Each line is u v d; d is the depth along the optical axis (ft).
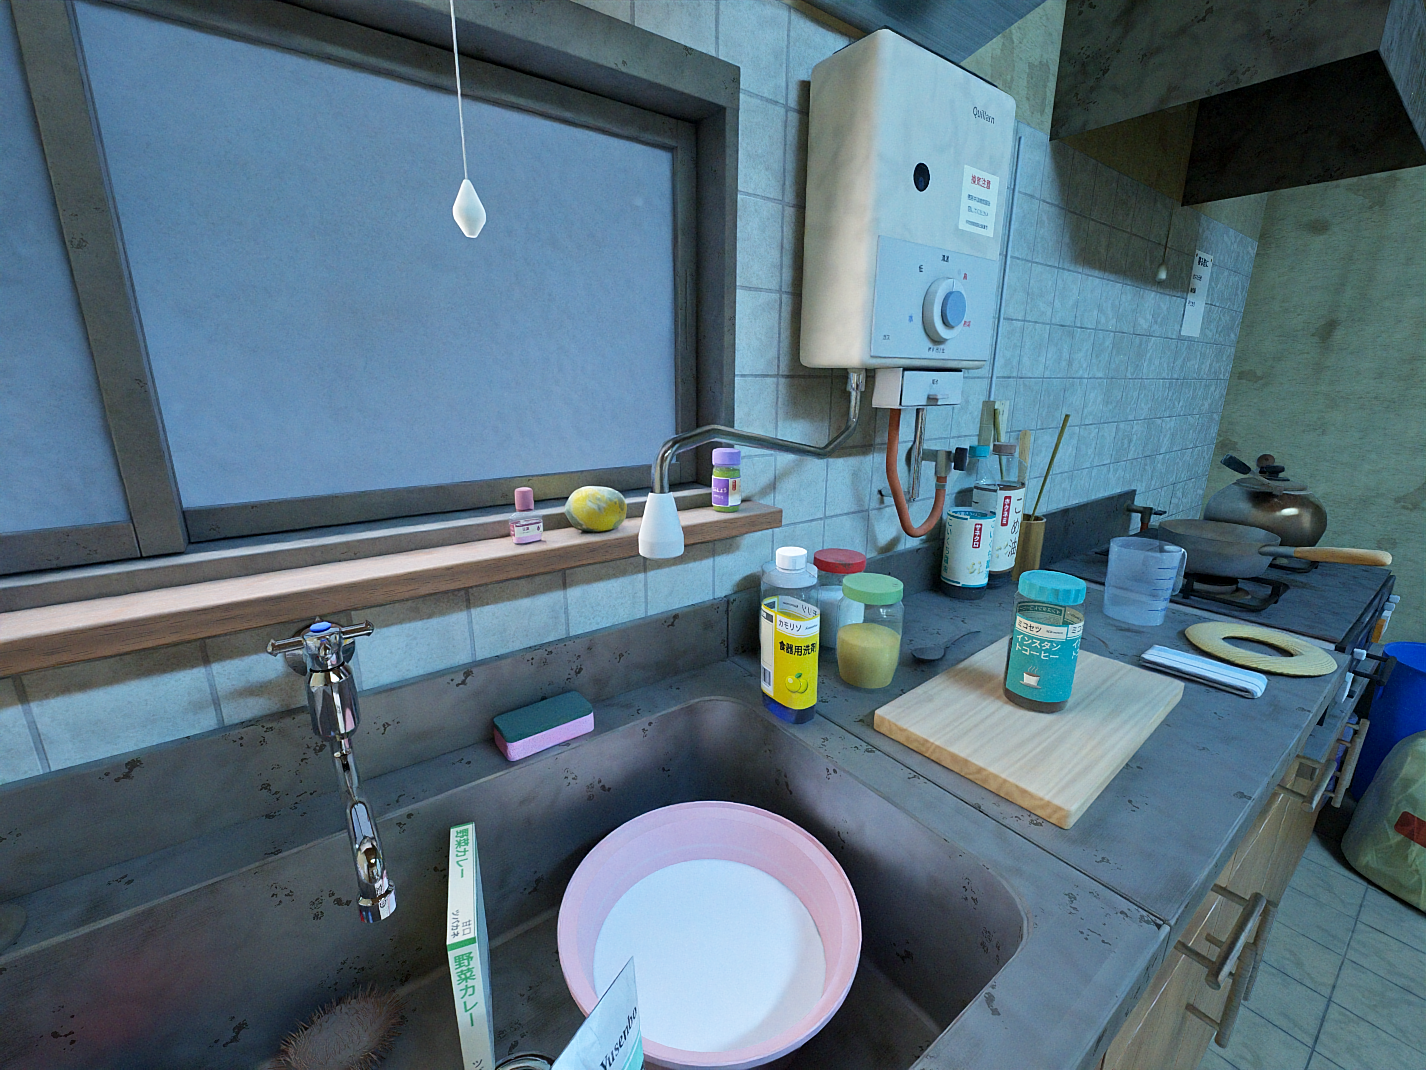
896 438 2.950
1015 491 3.551
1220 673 2.543
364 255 1.869
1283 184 4.423
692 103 2.234
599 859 2.016
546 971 1.962
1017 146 3.421
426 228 1.954
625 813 2.316
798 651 2.174
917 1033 1.783
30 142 1.354
